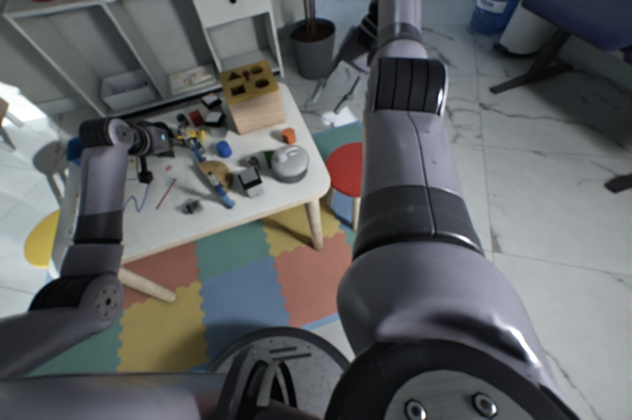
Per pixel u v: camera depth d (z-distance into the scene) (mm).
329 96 1767
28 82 1753
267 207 764
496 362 112
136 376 126
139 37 1649
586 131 1433
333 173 1069
